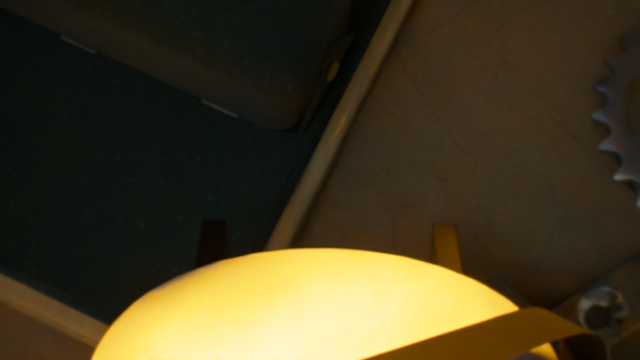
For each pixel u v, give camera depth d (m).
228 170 0.302
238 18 0.279
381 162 0.322
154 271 0.293
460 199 0.320
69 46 0.311
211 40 0.277
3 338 0.302
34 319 0.303
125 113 0.306
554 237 0.318
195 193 0.300
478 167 0.323
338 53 0.299
